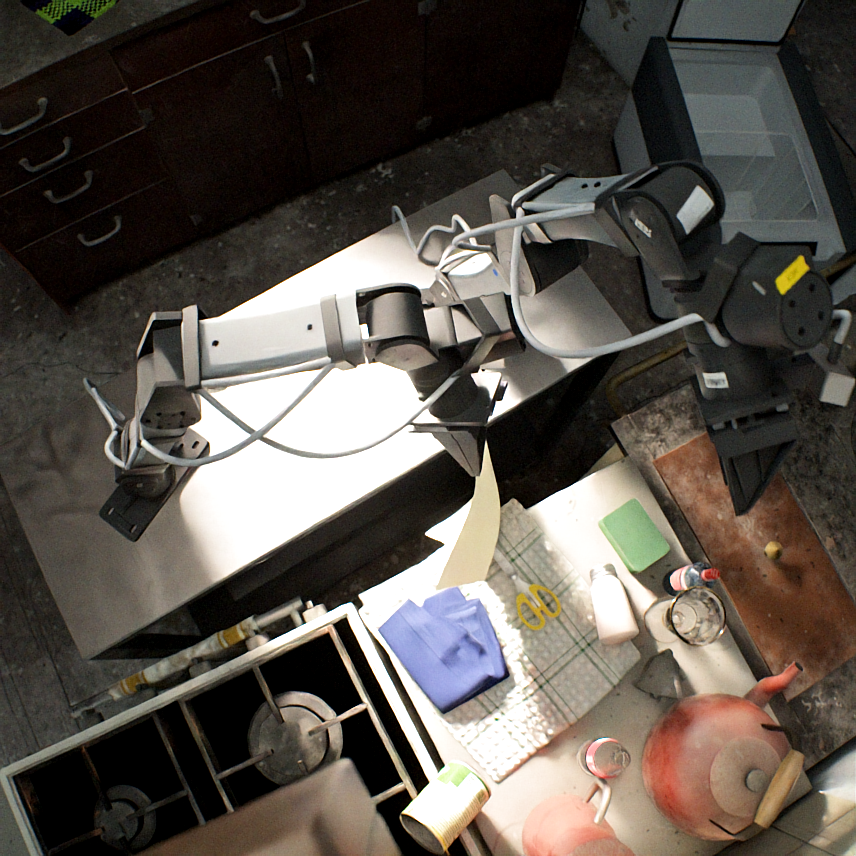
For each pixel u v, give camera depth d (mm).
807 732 1020
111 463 1085
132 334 2079
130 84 1460
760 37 1801
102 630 1017
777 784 752
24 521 1059
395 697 1007
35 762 975
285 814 237
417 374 761
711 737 874
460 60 1902
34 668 1818
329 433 1100
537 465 1935
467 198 1214
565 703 1006
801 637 1054
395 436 1099
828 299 490
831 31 2452
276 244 2160
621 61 2303
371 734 999
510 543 1068
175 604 1029
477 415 794
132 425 889
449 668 1002
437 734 996
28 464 1084
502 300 710
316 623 1035
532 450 1833
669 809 891
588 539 1072
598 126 2290
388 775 983
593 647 1028
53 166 1554
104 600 1029
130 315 2095
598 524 1072
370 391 1119
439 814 873
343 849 220
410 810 886
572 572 1056
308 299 1160
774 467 585
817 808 907
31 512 1063
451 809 881
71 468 1083
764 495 1115
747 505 616
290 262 2142
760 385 571
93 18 1313
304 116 1829
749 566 1084
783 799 744
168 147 1692
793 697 1029
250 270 2136
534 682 1014
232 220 2086
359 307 684
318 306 677
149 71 1455
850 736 1017
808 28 2452
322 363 661
